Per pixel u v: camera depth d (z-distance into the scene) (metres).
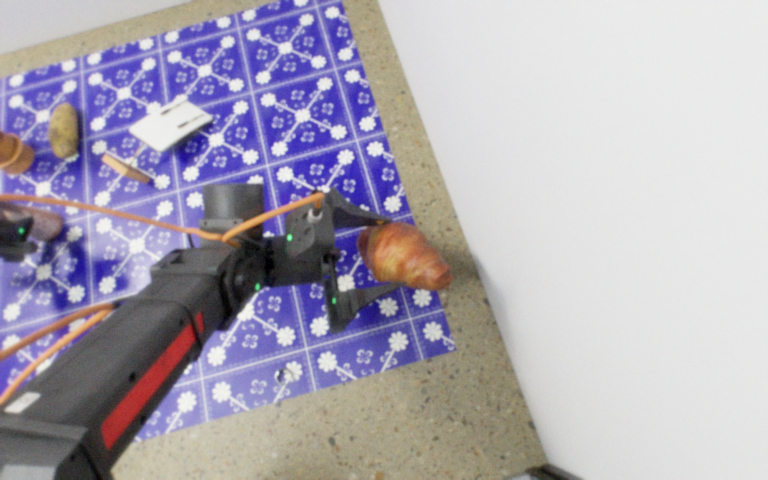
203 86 0.793
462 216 0.637
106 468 0.212
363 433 0.580
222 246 0.452
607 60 0.223
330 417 0.590
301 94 0.769
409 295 0.635
